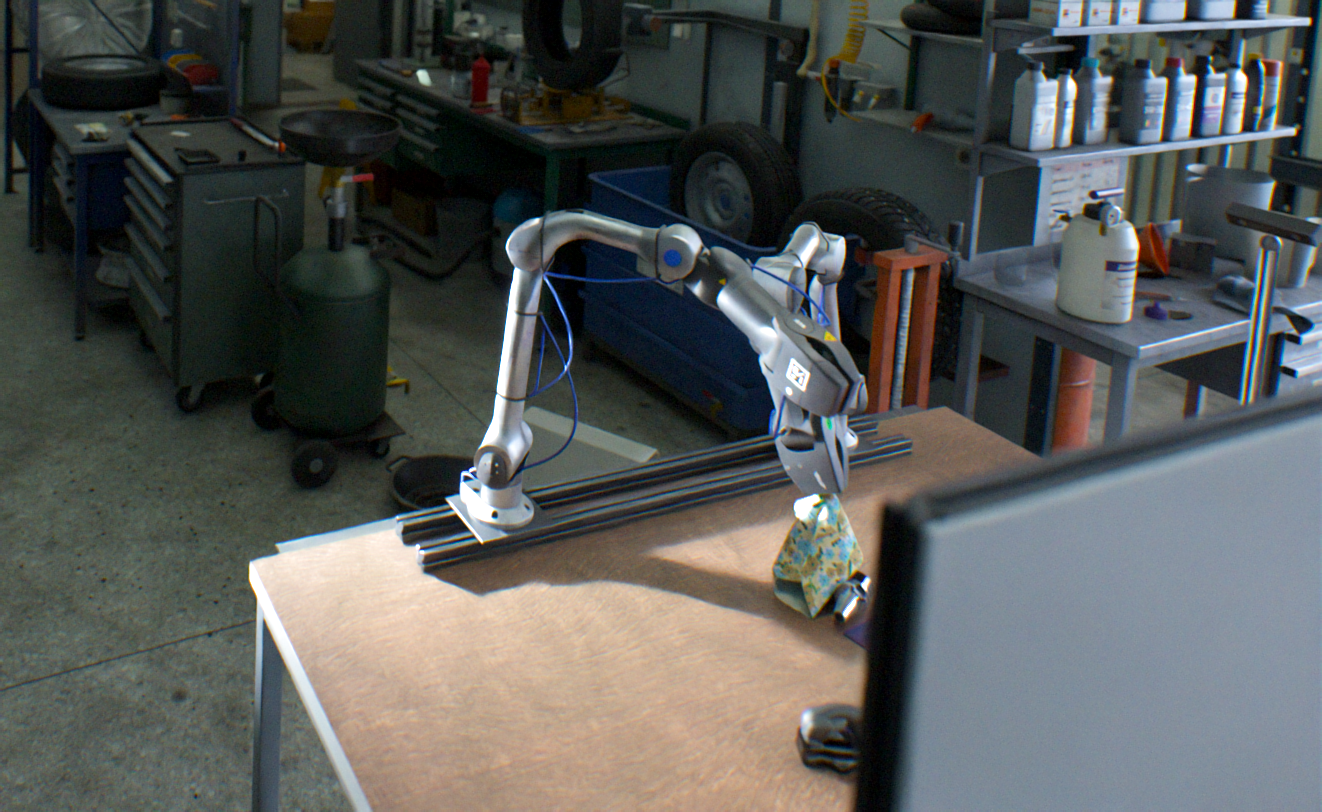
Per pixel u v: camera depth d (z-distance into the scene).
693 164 4.169
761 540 1.831
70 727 2.480
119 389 4.073
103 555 3.098
